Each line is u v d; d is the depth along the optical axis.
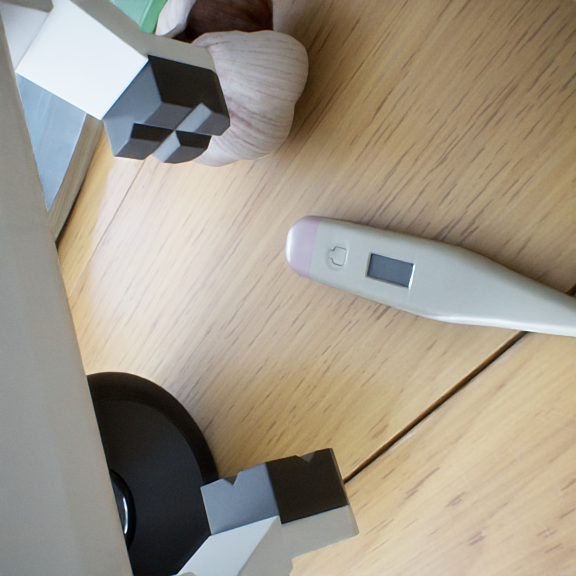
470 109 0.184
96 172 0.329
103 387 0.228
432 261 0.182
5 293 0.084
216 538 0.118
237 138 0.213
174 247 0.284
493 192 0.180
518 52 0.174
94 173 0.330
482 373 0.184
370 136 0.209
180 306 0.281
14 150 0.093
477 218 0.183
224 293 0.261
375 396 0.209
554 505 0.170
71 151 0.324
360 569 0.215
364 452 0.213
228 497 0.118
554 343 0.169
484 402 0.183
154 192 0.293
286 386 0.237
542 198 0.170
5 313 0.083
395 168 0.202
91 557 0.079
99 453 0.085
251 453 0.251
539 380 0.172
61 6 0.120
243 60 0.202
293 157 0.233
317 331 0.226
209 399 0.269
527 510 0.175
